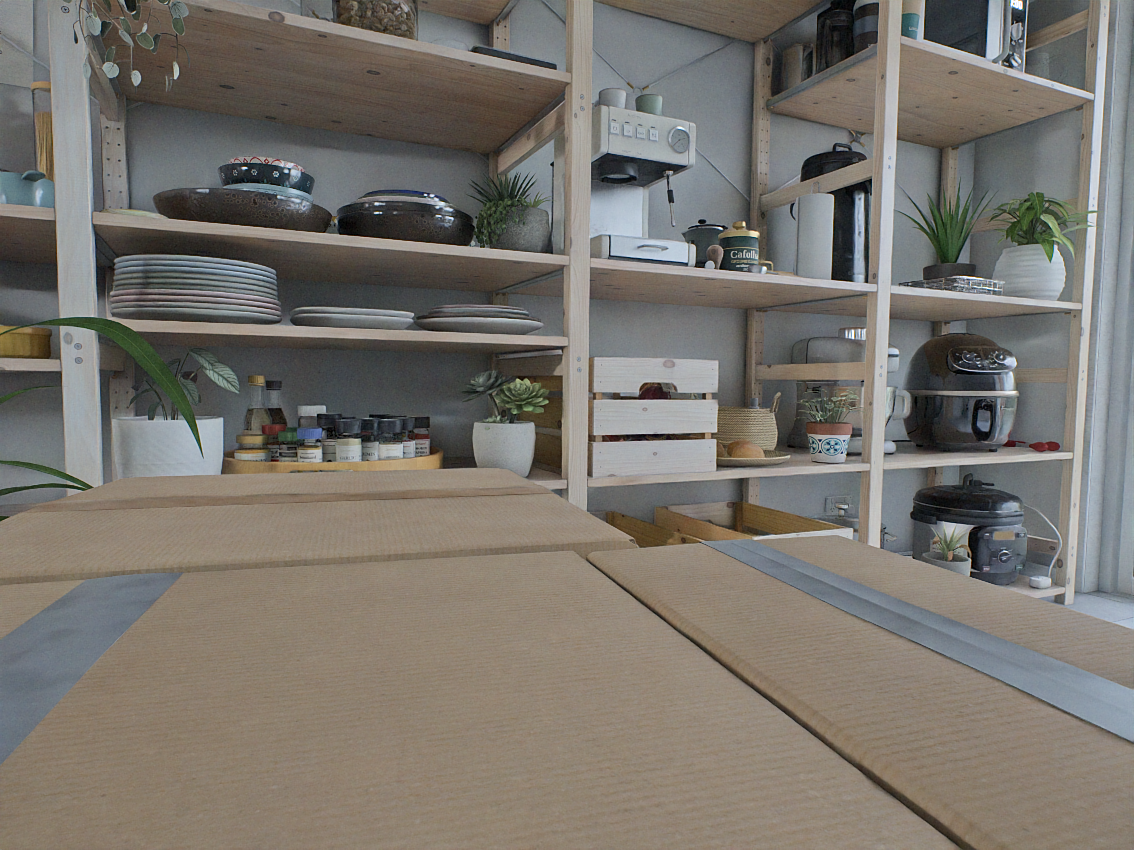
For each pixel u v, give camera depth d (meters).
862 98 2.106
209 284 1.185
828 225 1.824
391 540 0.268
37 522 0.292
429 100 1.498
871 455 1.813
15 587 0.212
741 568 0.233
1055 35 2.207
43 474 1.507
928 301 1.979
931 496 2.241
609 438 1.844
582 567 0.241
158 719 0.130
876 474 1.824
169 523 0.293
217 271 1.190
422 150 1.795
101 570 0.227
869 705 0.136
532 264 1.423
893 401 2.015
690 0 1.937
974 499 2.159
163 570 0.232
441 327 1.424
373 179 1.749
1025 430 2.498
